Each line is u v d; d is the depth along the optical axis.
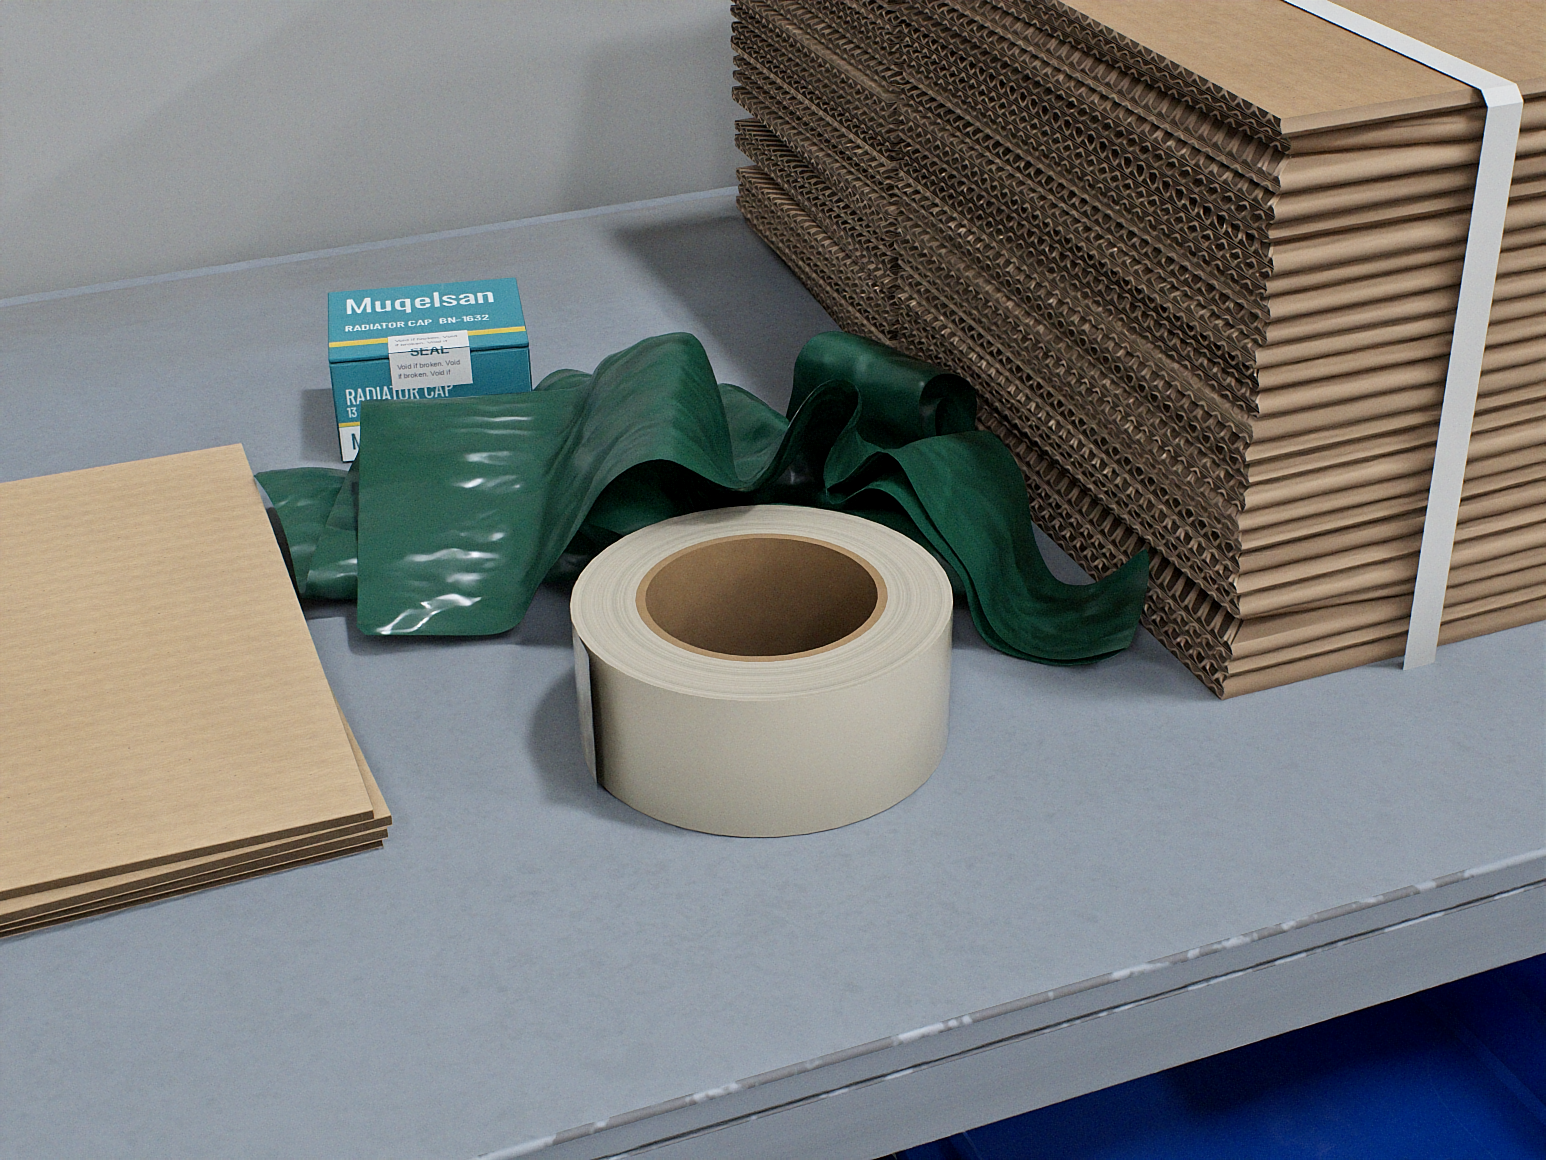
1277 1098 1.155
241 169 1.046
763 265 1.016
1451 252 0.647
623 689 0.633
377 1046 0.567
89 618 0.721
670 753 0.633
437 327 0.851
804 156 0.938
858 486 0.760
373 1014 0.577
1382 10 0.690
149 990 0.587
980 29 0.762
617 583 0.673
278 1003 0.582
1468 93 0.623
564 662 0.724
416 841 0.642
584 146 1.105
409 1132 0.540
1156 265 0.683
